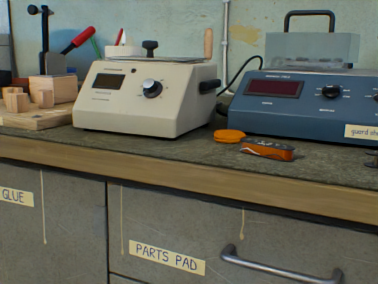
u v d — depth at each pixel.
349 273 0.500
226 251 0.542
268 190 0.482
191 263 0.595
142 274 0.638
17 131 0.674
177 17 1.157
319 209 0.460
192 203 0.576
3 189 0.738
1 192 0.742
